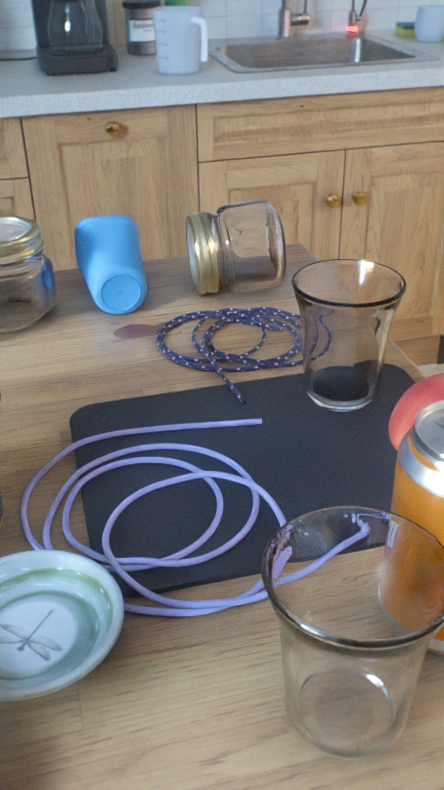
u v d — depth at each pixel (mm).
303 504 503
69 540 478
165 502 507
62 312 751
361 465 536
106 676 399
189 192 1964
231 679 396
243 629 423
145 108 1837
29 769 357
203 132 1897
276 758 360
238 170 1967
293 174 2007
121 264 719
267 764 357
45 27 1996
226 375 647
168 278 814
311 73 1888
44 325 729
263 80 1831
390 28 2452
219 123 1902
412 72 1908
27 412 606
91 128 1829
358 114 1973
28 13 2188
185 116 1868
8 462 552
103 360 672
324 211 2080
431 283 2287
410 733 369
